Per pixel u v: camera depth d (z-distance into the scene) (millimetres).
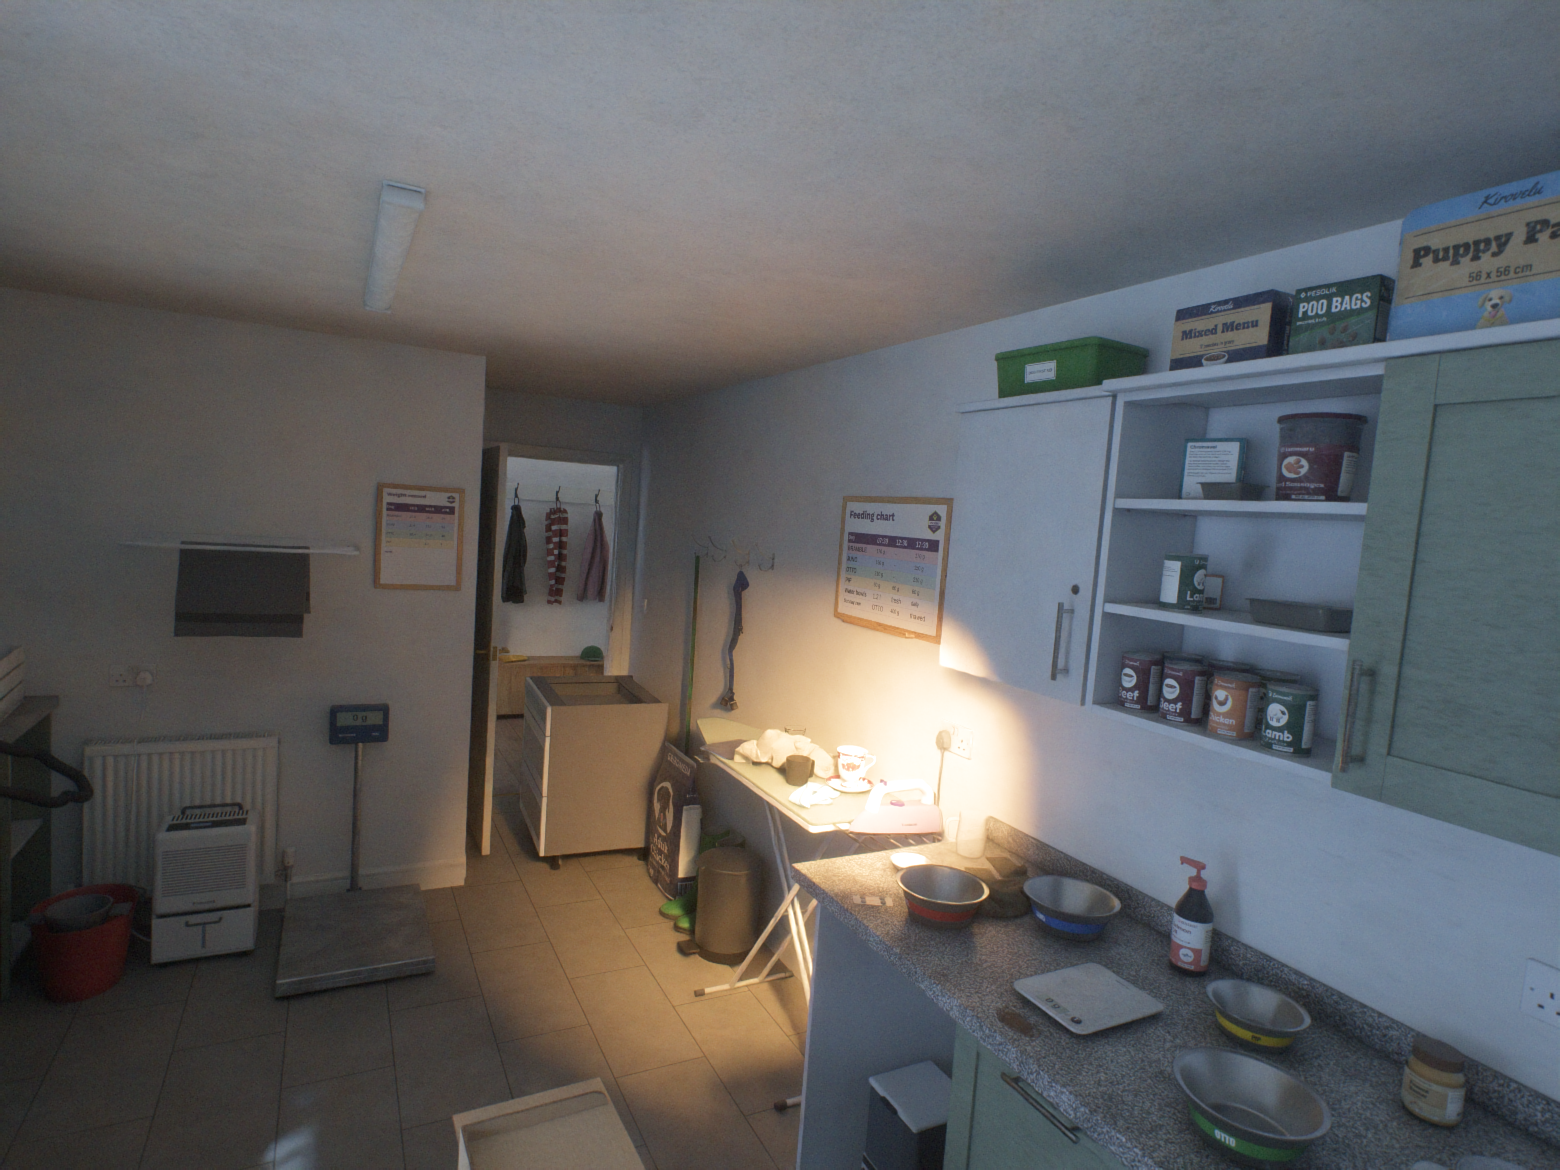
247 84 1305
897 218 1673
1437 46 991
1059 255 1823
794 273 2100
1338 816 1565
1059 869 2129
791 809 2527
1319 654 1585
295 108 1376
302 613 3174
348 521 3519
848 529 3061
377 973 3026
